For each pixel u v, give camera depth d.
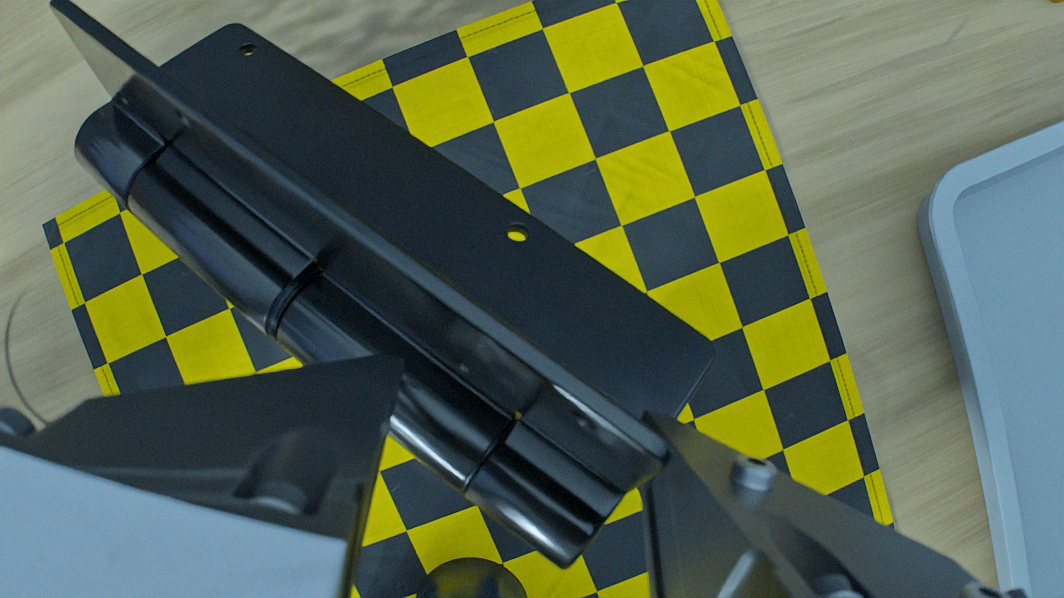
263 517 0.057
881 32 0.316
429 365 0.127
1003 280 0.325
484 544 0.330
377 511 0.328
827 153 0.321
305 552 0.052
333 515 0.061
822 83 0.318
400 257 0.097
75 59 0.306
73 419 0.063
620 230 0.320
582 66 0.313
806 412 0.330
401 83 0.311
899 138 0.321
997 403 0.293
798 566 0.078
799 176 0.321
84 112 0.308
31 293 0.315
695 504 0.093
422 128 0.313
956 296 0.288
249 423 0.076
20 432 0.058
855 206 0.323
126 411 0.069
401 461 0.326
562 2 0.310
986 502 0.332
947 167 0.323
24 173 0.310
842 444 0.332
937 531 0.340
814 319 0.326
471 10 0.311
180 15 0.306
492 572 0.318
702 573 0.085
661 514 0.106
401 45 0.311
